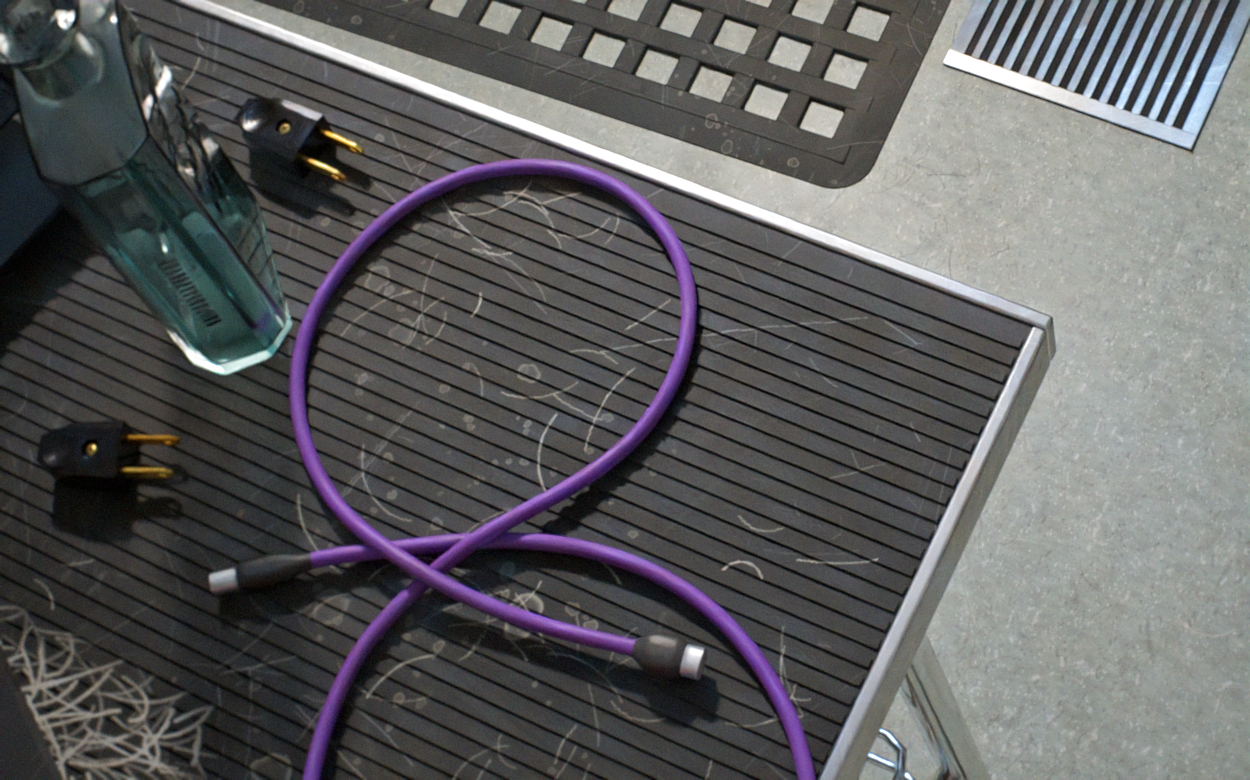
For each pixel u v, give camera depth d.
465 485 0.863
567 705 0.821
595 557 0.839
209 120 0.948
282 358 0.896
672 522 0.847
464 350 0.888
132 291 0.918
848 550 0.834
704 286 0.886
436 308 0.896
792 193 1.795
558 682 0.825
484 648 0.834
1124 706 1.591
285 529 0.864
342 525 0.863
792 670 0.817
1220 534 1.636
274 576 0.846
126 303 0.915
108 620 0.856
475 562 0.849
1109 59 1.810
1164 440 1.671
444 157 0.926
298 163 0.919
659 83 1.846
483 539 0.841
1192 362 1.694
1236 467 1.656
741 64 1.844
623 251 0.897
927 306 0.871
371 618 0.844
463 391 0.880
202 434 0.885
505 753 0.816
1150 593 1.624
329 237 0.917
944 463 0.844
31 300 0.922
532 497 0.857
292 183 0.930
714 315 0.881
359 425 0.879
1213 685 1.590
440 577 0.834
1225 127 1.774
